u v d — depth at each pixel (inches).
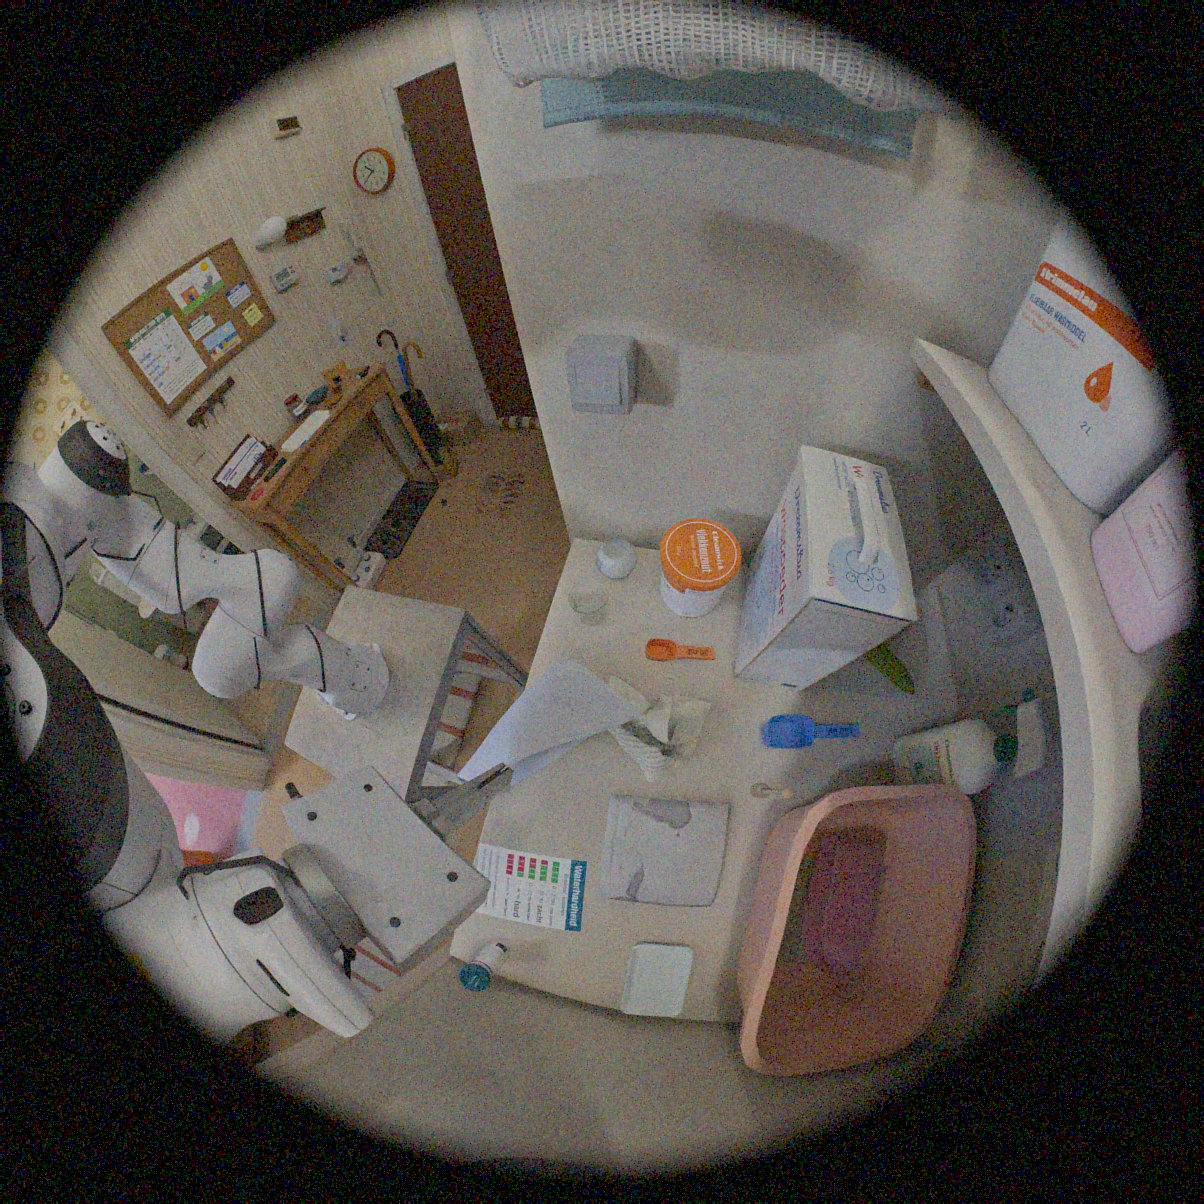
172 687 40.09
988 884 7.31
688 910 13.49
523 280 11.30
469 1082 4.57
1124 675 2.18
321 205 32.69
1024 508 4.46
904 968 7.68
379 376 53.46
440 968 11.39
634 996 11.04
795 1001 9.36
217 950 1.98
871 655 17.85
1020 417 5.57
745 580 22.43
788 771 16.48
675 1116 3.74
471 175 36.57
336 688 22.54
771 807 15.67
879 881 11.11
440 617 30.07
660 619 21.69
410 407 68.13
